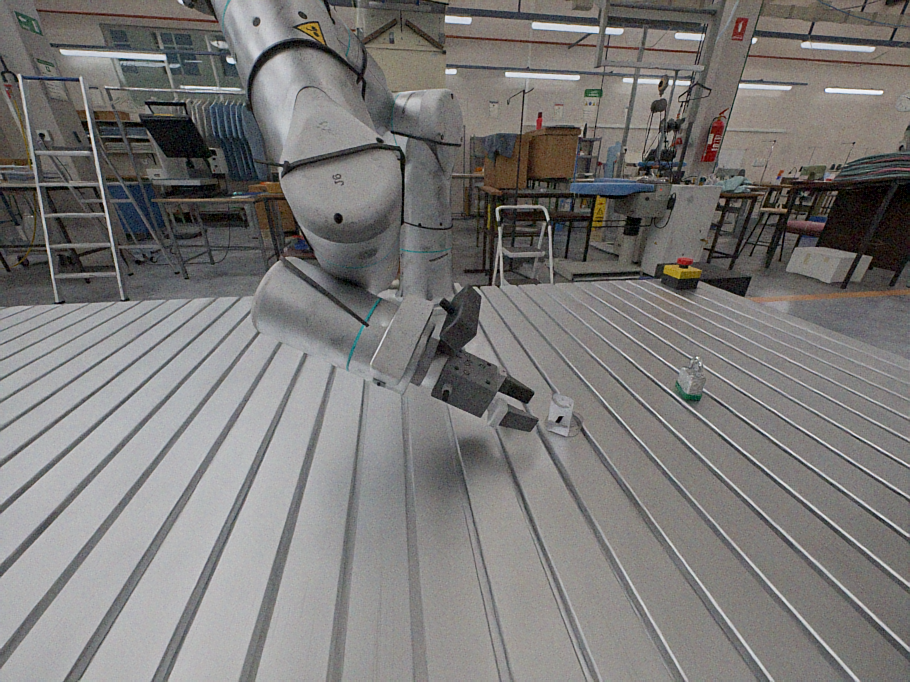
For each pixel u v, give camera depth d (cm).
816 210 631.3
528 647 26.2
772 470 41.8
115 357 64.7
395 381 38.4
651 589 29.9
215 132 373.5
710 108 435.1
